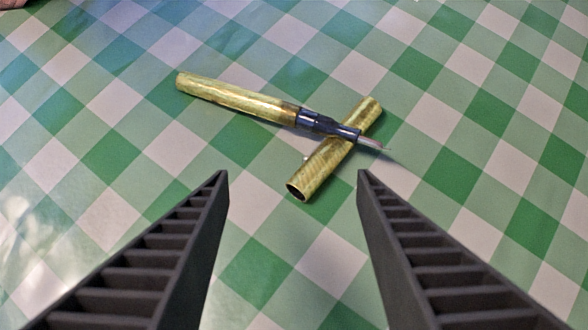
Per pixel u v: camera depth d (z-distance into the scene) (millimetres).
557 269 227
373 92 277
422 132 265
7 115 266
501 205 244
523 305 83
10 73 282
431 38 300
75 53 290
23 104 270
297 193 244
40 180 246
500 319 78
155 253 103
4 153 253
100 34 298
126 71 282
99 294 85
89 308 86
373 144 233
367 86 279
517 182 251
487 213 242
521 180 252
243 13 307
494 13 315
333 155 240
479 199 246
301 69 284
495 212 242
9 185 244
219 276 224
